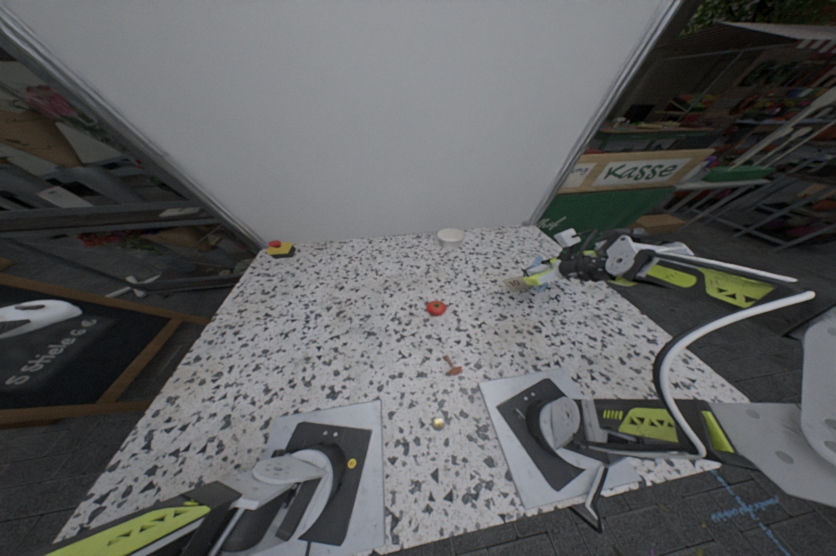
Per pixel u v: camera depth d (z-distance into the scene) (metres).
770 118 3.452
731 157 4.047
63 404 0.719
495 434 0.366
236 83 0.414
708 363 1.086
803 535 0.662
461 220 0.864
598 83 0.508
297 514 0.234
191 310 1.372
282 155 0.542
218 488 0.188
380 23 0.375
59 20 0.324
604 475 0.307
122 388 0.844
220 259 1.411
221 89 0.418
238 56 0.384
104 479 0.326
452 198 0.754
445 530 0.286
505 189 0.755
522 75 0.472
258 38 0.369
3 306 0.683
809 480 0.104
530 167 0.689
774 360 1.092
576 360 0.466
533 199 0.820
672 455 0.153
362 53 0.404
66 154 0.808
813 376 0.110
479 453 0.347
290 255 0.756
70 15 0.322
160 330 1.015
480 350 0.485
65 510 0.715
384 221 0.803
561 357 0.471
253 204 0.654
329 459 0.289
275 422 0.372
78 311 0.260
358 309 0.580
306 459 0.282
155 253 1.317
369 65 0.420
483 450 0.349
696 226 2.181
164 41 0.357
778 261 1.729
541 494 0.303
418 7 0.366
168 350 1.158
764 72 2.756
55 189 0.875
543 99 0.520
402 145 0.566
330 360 0.469
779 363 1.080
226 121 0.464
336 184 0.637
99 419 0.912
